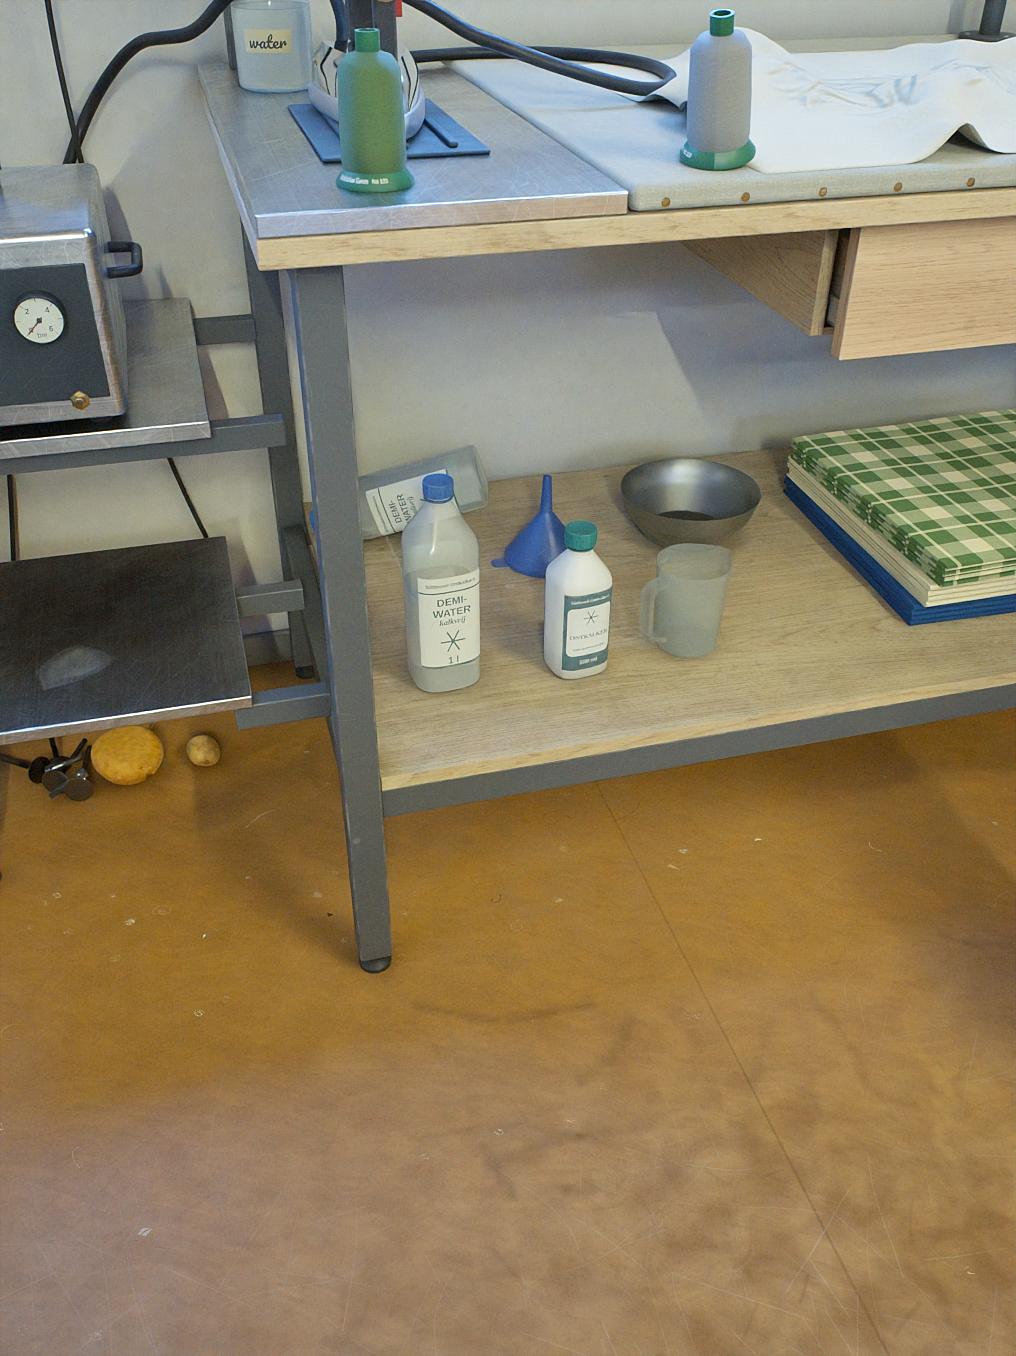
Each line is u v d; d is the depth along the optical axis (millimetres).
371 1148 1255
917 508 1592
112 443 1250
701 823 1670
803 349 1927
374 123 921
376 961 1449
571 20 1561
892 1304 1124
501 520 1765
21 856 1611
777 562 1667
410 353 1758
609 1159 1246
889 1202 1208
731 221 986
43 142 1481
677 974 1449
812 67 1428
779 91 1243
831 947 1485
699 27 1608
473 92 1313
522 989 1429
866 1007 1409
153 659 1288
